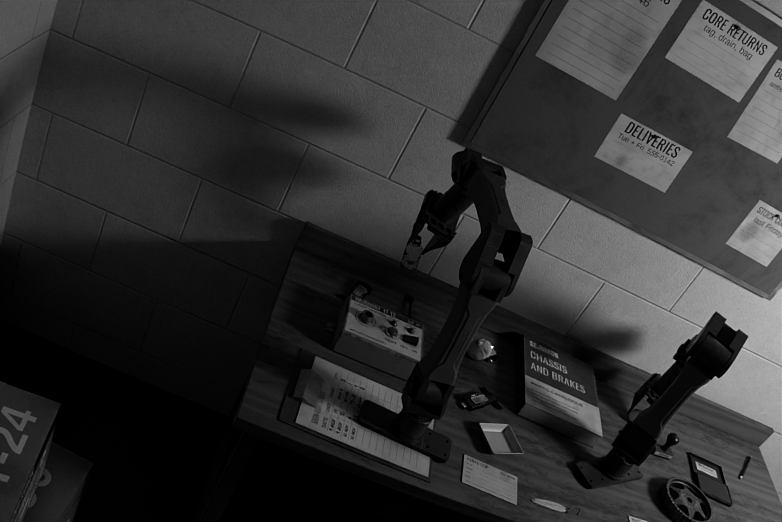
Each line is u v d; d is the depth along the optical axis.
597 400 1.940
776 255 1.887
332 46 1.704
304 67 1.733
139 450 2.185
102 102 1.802
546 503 1.611
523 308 2.042
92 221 1.981
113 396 2.292
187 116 1.811
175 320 2.135
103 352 2.216
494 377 1.895
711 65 1.645
